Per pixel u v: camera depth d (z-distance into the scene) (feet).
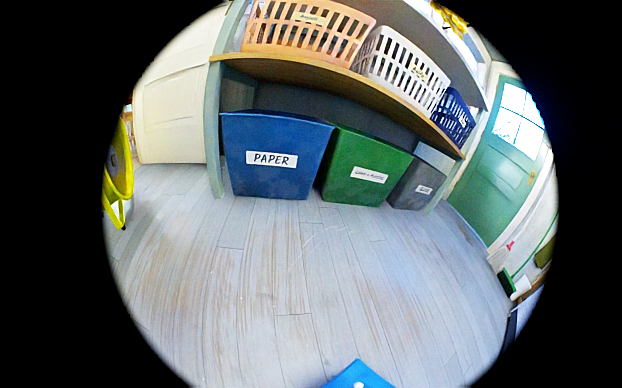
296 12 0.326
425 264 1.482
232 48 0.888
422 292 1.125
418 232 2.037
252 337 0.531
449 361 0.390
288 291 0.898
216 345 0.364
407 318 0.871
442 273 1.402
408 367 0.464
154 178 1.048
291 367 0.442
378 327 0.794
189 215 1.013
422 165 1.761
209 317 0.493
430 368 0.399
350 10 0.343
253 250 1.066
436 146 2.422
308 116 2.076
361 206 2.135
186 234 0.854
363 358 0.568
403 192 2.140
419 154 3.314
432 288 1.181
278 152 1.279
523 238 1.158
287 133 1.165
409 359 0.530
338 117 2.359
